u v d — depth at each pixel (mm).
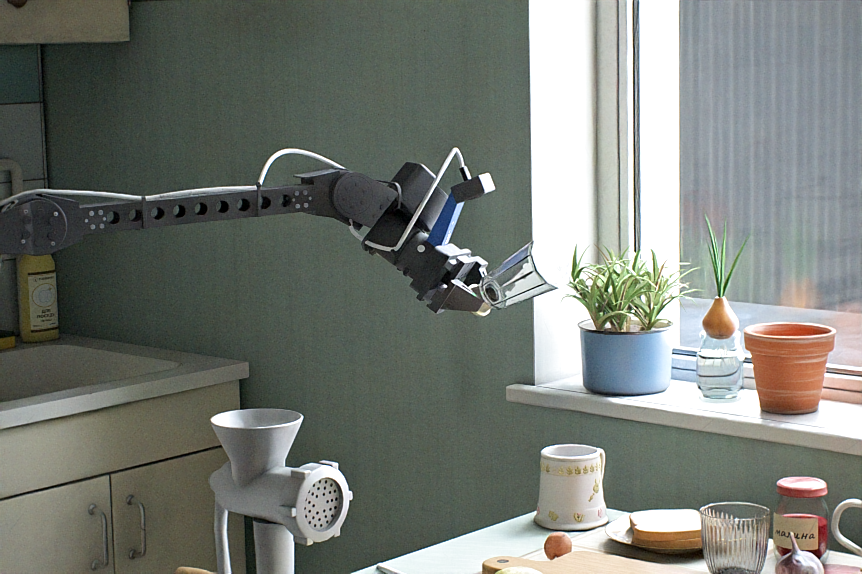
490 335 2856
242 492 2052
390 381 3017
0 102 3487
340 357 3091
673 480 2651
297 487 1984
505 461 2867
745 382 2743
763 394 2568
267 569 2056
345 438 3106
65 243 2112
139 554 3058
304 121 3081
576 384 2807
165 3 3287
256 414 2116
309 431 3165
